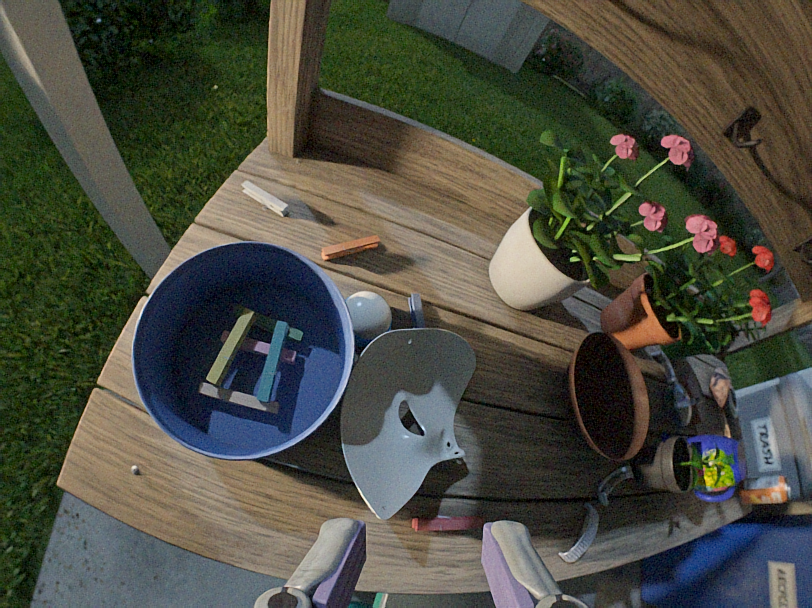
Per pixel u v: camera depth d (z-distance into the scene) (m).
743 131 0.217
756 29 0.107
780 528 0.496
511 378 0.333
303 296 0.289
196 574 0.579
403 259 0.362
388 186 0.418
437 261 0.379
